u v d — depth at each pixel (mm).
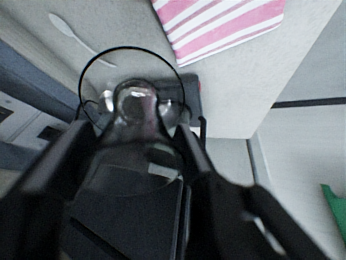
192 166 53
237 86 263
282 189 872
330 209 692
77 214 161
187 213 126
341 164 829
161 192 134
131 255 111
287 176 902
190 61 220
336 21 675
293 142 1011
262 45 186
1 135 208
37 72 281
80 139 52
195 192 53
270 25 151
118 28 211
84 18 209
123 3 178
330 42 759
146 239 114
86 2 187
